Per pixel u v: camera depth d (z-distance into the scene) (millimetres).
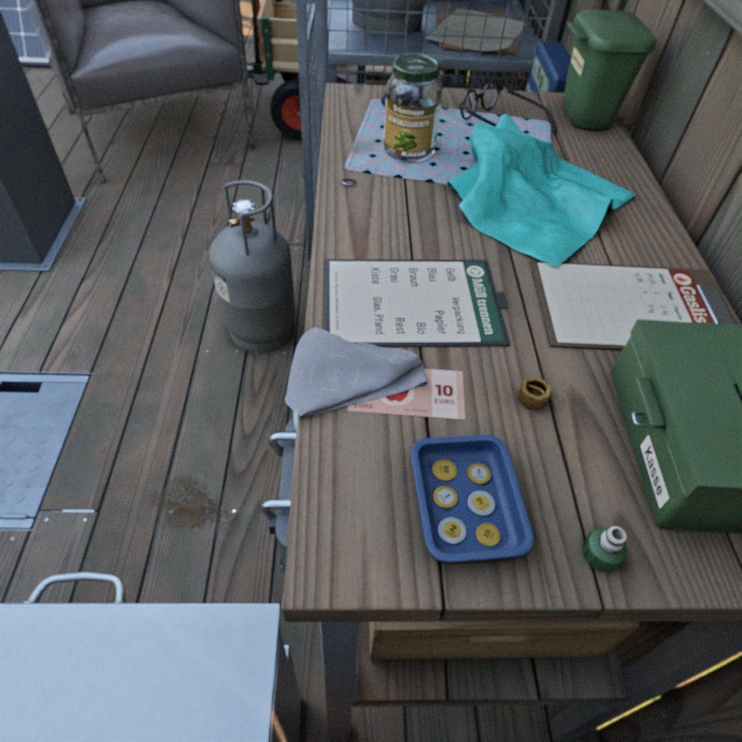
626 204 912
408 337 701
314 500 559
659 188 947
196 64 2263
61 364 1777
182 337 1873
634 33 944
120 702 714
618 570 529
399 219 858
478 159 876
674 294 773
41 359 1786
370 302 737
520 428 625
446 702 900
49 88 2907
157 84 2240
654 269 805
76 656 744
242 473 1567
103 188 2380
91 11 2343
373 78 3135
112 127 2694
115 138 2633
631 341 631
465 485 573
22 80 1909
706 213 884
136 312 1935
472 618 518
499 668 904
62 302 1948
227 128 2740
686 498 511
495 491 570
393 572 517
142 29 2216
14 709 704
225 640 765
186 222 2261
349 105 1079
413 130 908
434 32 1623
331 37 1585
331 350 668
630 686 882
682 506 520
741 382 569
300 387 645
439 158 970
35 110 1990
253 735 698
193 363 1805
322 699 1229
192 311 1950
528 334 717
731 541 555
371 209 871
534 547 539
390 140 937
